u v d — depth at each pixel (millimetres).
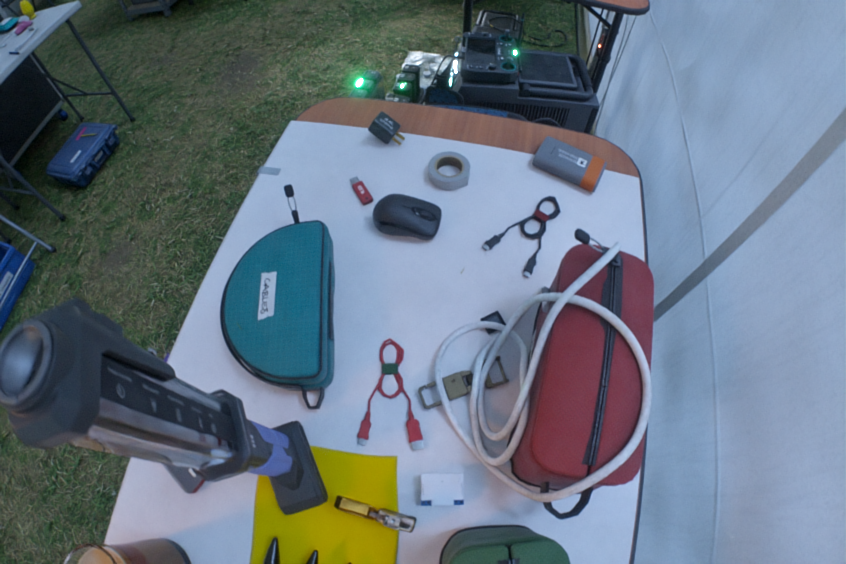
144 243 1447
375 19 2127
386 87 1810
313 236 490
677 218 721
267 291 456
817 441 291
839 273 304
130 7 2365
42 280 1380
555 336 363
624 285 376
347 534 384
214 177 1587
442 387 439
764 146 454
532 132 640
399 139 633
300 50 1984
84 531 957
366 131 644
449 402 449
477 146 624
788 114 400
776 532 307
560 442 315
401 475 413
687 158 702
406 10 2186
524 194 580
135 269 1393
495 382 458
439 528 387
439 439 430
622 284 376
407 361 471
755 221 463
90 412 123
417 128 645
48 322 120
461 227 554
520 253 535
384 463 417
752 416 402
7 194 1620
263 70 1937
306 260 474
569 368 342
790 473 315
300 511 381
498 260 530
